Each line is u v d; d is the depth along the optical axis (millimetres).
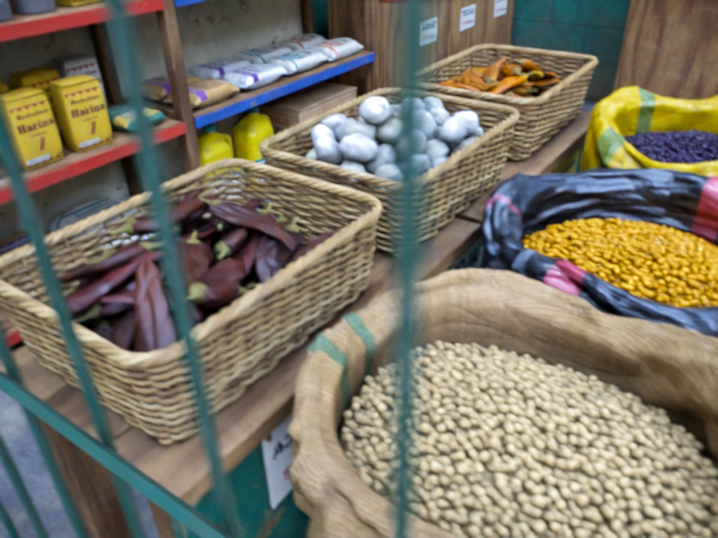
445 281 565
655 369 510
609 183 824
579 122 1163
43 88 1739
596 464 445
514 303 570
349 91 2650
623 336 533
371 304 569
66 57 1859
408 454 96
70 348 159
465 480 441
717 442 457
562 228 800
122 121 1807
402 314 82
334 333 526
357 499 381
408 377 88
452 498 427
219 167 755
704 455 473
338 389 519
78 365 162
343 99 2620
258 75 2168
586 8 3317
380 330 548
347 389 540
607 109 1020
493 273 574
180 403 487
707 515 426
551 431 458
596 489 435
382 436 486
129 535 763
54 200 2056
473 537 407
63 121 1670
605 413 480
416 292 80
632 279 674
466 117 852
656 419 488
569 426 463
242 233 624
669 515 428
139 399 481
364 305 679
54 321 487
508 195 766
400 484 100
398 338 84
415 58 64
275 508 620
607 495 429
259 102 2147
